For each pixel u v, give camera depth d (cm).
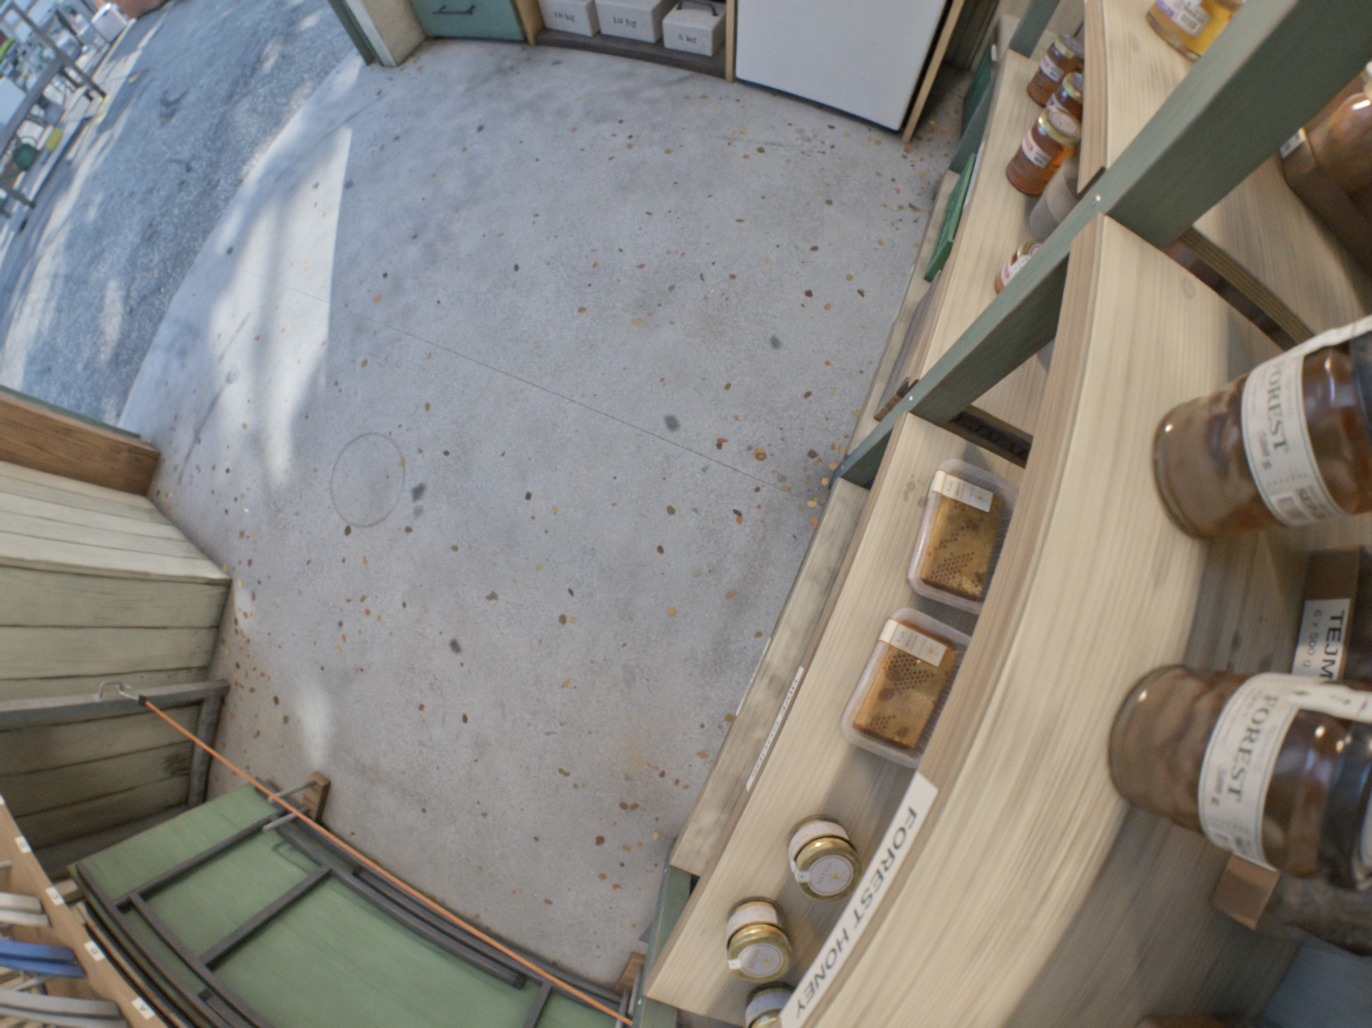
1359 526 21.1
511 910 97.7
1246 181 25.1
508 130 127.2
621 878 99.4
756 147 124.9
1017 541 23.2
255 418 115.2
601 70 130.6
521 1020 75.4
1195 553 21.1
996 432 81.0
